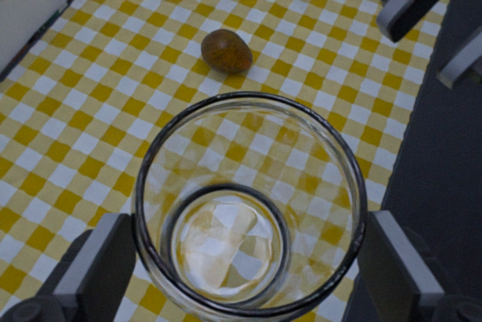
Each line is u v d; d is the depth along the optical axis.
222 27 0.709
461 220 0.557
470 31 0.717
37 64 0.664
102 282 0.094
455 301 0.076
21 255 0.523
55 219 0.545
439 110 0.639
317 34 0.706
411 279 0.083
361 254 0.116
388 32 0.127
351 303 0.505
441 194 0.574
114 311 0.102
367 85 0.658
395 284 0.090
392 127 0.622
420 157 0.600
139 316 0.492
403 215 0.559
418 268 0.087
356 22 0.721
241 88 0.650
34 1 0.665
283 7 0.734
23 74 0.654
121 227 0.109
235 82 0.655
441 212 0.562
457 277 0.522
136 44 0.687
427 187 0.578
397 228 0.102
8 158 0.585
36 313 0.074
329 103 0.640
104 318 0.095
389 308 0.094
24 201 0.556
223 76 0.660
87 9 0.722
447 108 0.641
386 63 0.679
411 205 0.566
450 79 0.116
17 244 0.529
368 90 0.653
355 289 0.512
